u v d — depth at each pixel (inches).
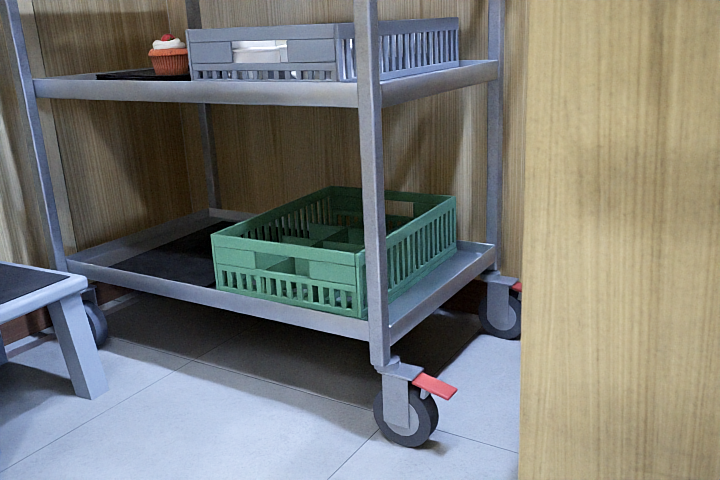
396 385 41.14
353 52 39.88
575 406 27.65
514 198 55.97
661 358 25.35
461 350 54.21
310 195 57.28
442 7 54.74
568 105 24.58
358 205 59.04
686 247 23.85
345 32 38.72
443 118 57.28
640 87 23.21
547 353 27.65
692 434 25.53
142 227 70.04
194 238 61.76
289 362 53.59
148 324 61.76
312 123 64.25
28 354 57.15
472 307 60.53
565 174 25.30
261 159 68.62
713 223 23.21
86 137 63.38
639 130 23.59
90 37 62.59
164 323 61.81
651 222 24.21
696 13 21.82
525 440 29.29
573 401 27.64
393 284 46.64
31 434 45.75
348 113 61.92
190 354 55.70
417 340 56.23
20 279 47.64
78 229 63.79
